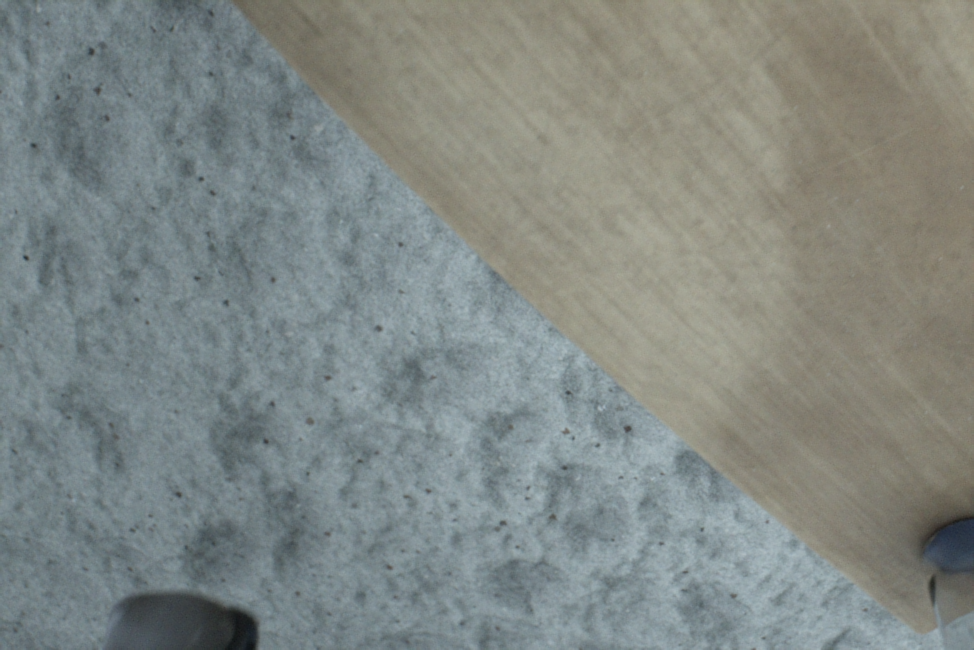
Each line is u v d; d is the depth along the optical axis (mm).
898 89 310
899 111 314
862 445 392
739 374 360
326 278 1138
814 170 320
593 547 1486
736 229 326
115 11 896
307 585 1425
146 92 955
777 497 399
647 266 327
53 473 1203
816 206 327
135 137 979
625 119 296
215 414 1211
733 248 330
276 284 1127
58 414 1151
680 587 1576
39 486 1210
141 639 66
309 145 1042
